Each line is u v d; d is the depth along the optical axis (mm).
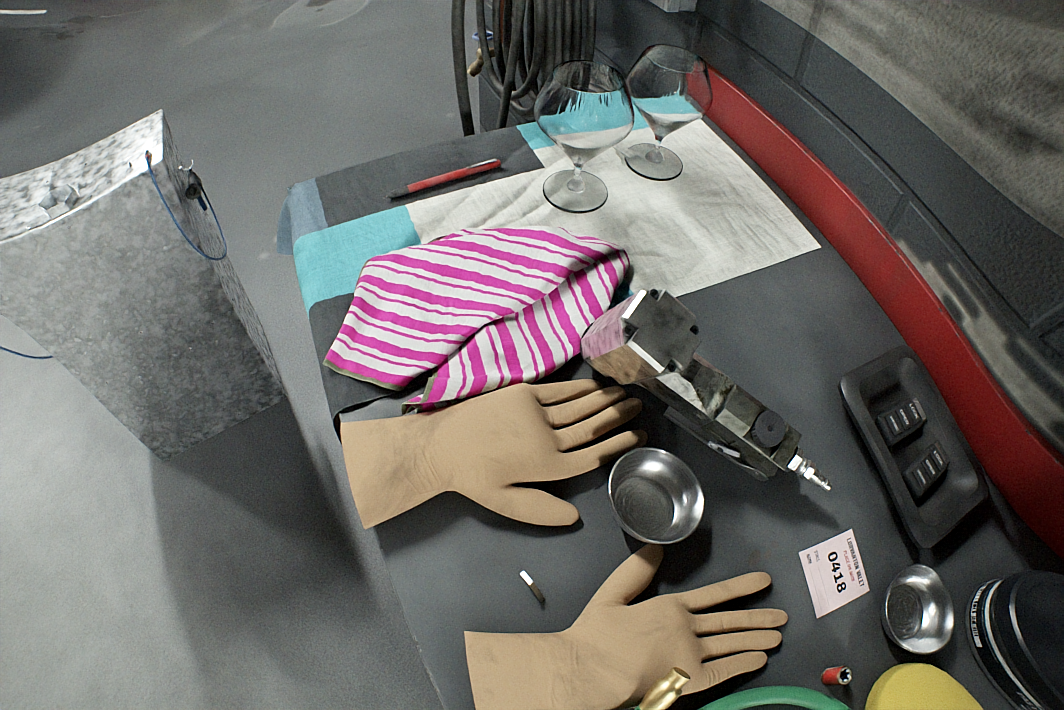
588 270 536
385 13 2952
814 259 589
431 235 579
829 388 489
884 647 338
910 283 495
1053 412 363
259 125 2210
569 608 375
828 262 588
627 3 826
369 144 2095
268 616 1096
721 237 597
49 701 914
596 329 433
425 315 511
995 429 410
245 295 1448
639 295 382
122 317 917
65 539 1115
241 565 1161
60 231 700
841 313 544
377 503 383
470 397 460
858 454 448
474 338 486
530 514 400
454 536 404
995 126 344
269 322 1582
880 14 403
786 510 419
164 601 1067
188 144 2160
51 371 1425
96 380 963
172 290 967
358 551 1217
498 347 476
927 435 449
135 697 925
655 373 382
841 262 590
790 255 588
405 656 1079
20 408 1334
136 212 791
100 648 975
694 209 621
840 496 424
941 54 364
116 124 2359
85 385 948
